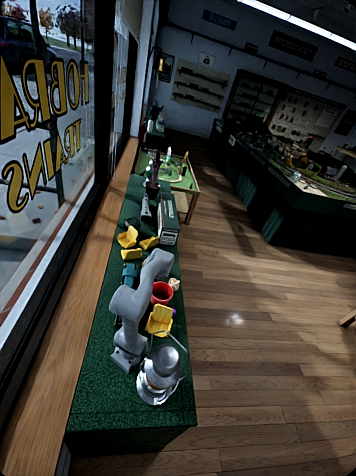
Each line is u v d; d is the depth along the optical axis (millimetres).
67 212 1424
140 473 957
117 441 775
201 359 1418
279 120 7132
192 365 1374
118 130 3138
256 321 1773
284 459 1118
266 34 5764
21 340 733
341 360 1678
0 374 653
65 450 851
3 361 679
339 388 1495
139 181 2009
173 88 6375
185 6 5324
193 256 2234
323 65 6288
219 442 1108
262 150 3466
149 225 1491
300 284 2300
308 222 2564
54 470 543
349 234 2745
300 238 2735
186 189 2368
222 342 1551
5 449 548
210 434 1124
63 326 824
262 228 2932
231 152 4338
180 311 1007
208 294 1877
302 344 1705
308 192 2277
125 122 3038
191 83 6233
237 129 4997
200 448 1072
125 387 719
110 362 767
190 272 2038
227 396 1283
